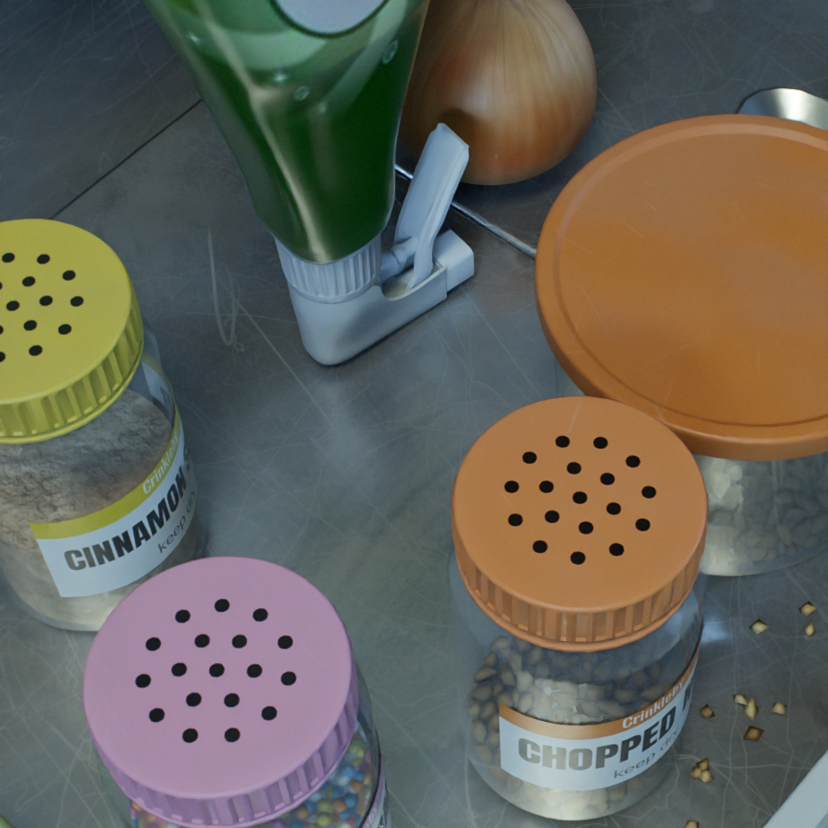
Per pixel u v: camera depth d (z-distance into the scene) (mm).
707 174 535
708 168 537
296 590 418
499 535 424
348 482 576
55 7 584
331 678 406
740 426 482
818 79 674
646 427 441
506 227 635
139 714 401
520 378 598
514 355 603
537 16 602
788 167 536
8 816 514
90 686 405
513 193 644
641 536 424
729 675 536
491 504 429
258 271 625
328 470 579
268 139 485
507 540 423
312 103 479
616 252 519
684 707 486
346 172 512
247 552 562
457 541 431
